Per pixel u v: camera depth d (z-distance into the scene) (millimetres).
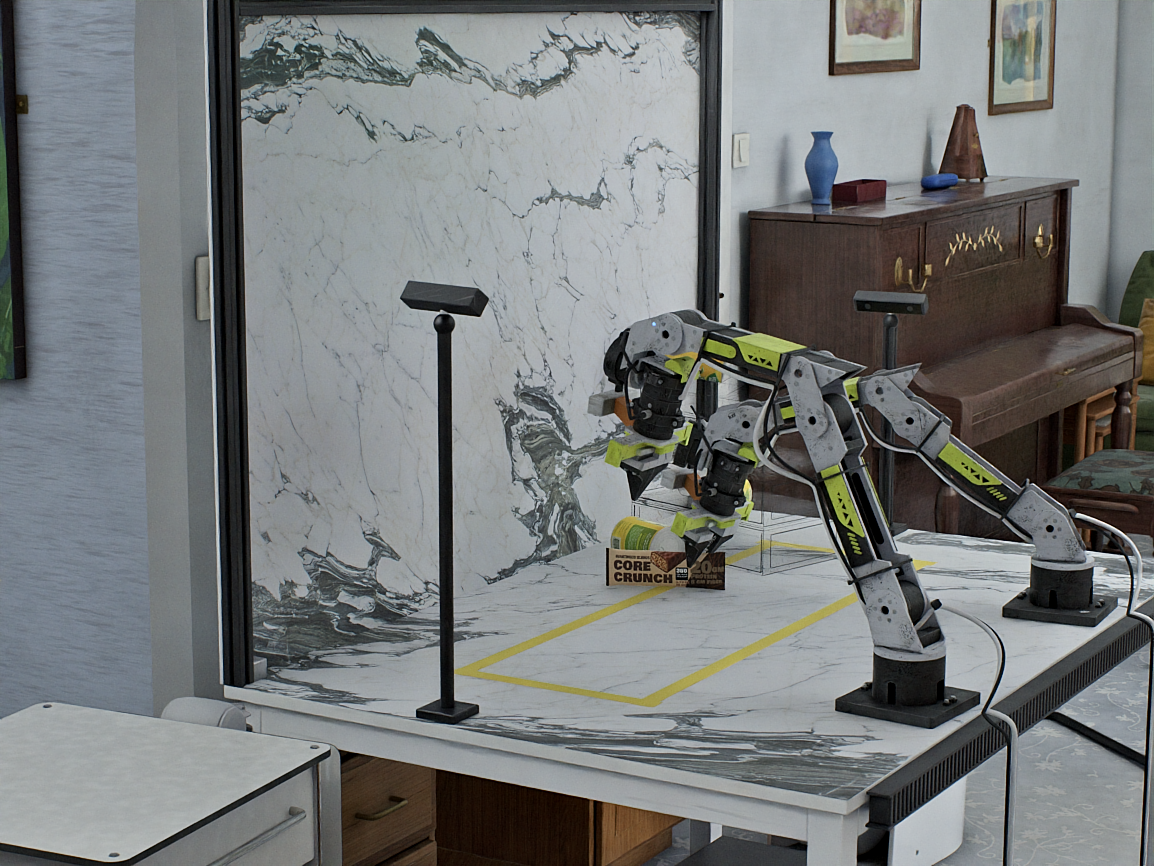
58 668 3428
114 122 3221
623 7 3932
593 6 3851
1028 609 3592
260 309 3239
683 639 3481
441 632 3085
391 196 3475
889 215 6101
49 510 3389
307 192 3303
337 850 3037
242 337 3164
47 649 3433
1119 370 7139
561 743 2997
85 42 3225
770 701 3176
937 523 6128
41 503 3395
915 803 2889
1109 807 5340
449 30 3561
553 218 3864
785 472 3132
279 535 3322
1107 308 8993
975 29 7583
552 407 3916
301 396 3336
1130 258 8919
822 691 3222
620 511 4143
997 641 3117
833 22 6626
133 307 3254
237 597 3210
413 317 3551
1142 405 8157
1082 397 6861
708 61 4234
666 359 3305
